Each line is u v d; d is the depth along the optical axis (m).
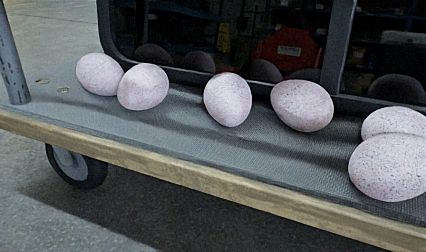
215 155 0.369
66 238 0.505
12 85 0.466
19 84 0.470
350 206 0.311
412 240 0.286
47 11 2.098
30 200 0.578
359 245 0.494
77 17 1.937
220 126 0.427
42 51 1.348
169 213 0.551
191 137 0.403
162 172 0.383
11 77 0.461
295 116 0.386
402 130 0.317
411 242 0.287
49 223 0.532
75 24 1.777
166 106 0.478
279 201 0.329
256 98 0.499
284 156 0.368
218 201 0.577
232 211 0.555
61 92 0.517
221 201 0.577
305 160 0.361
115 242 0.498
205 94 0.418
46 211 0.555
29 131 0.462
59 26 1.736
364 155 0.288
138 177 0.635
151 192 0.597
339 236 0.509
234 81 0.406
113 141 0.410
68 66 0.628
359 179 0.290
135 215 0.547
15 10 2.126
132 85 0.428
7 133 0.778
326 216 0.313
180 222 0.534
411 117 0.321
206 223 0.532
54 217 0.543
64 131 0.432
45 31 1.641
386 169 0.273
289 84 0.398
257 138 0.401
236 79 0.410
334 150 0.378
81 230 0.519
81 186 0.586
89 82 0.478
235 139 0.399
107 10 0.537
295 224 0.530
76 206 0.566
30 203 0.572
